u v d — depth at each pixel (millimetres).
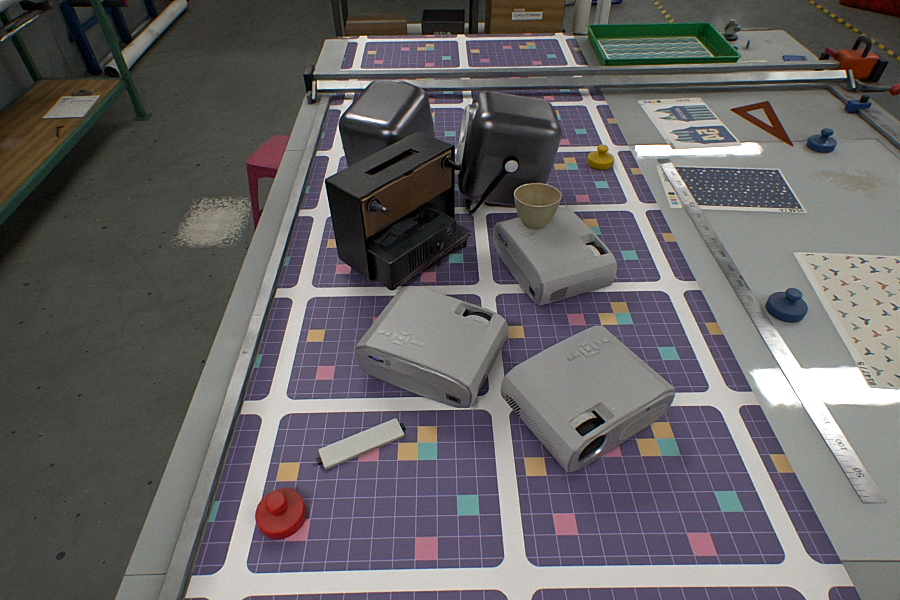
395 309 1059
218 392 1040
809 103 1862
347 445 947
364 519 865
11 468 1923
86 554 1715
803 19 4979
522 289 1234
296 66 4373
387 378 1028
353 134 1326
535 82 1907
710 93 1928
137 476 1895
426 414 1001
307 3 5459
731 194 1490
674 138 1708
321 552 830
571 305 1197
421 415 1000
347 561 821
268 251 1336
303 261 1308
